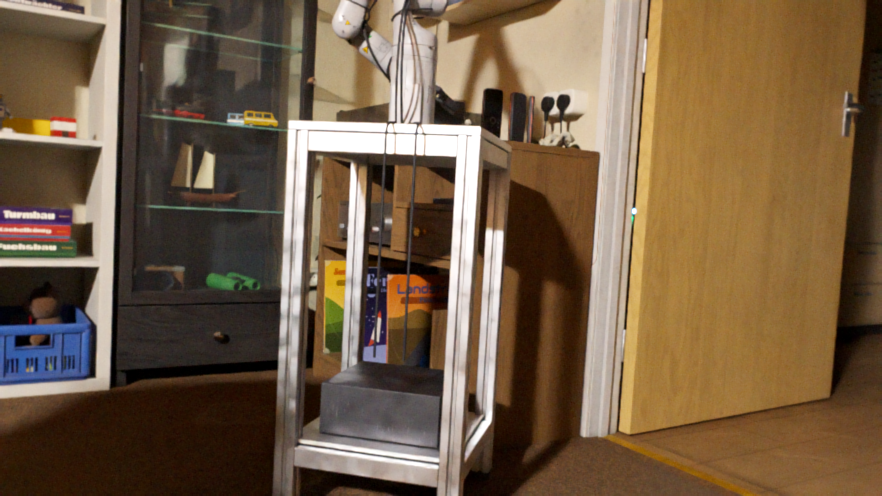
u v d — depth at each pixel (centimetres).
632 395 203.3
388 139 131.8
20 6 201.7
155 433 184.6
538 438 194.2
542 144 195.9
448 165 163.2
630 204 202.9
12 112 236.7
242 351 243.7
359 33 185.7
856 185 401.6
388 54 183.6
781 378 244.4
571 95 202.3
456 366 131.3
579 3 207.4
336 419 144.1
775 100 229.1
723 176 217.7
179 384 232.8
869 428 227.9
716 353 223.2
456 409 131.0
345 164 253.1
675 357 212.3
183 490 150.4
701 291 216.5
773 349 240.3
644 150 200.8
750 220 227.2
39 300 228.9
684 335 213.8
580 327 198.8
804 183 242.2
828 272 255.4
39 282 244.9
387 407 141.5
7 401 204.3
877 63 402.3
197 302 234.6
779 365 243.1
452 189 217.2
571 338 197.4
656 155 200.4
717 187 216.6
